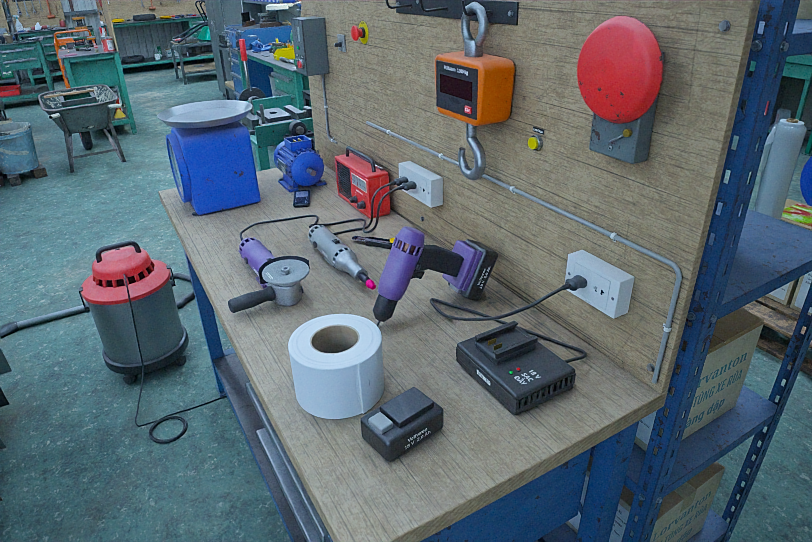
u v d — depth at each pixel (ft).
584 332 3.490
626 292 3.032
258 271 3.880
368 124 5.364
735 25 2.198
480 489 2.551
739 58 2.221
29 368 7.869
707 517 5.023
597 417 2.932
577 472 3.547
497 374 3.036
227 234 5.089
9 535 5.443
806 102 16.709
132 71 32.557
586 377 3.218
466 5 3.634
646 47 2.385
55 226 12.412
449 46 3.943
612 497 3.579
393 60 4.680
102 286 7.360
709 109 2.396
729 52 2.250
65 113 14.954
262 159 9.170
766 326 8.297
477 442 2.807
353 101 5.583
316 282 4.274
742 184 2.547
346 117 5.836
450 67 3.533
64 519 5.622
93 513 5.691
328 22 5.616
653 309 2.962
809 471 5.885
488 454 2.735
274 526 5.545
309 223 5.253
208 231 5.160
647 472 3.545
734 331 3.782
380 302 3.621
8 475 6.134
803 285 7.682
